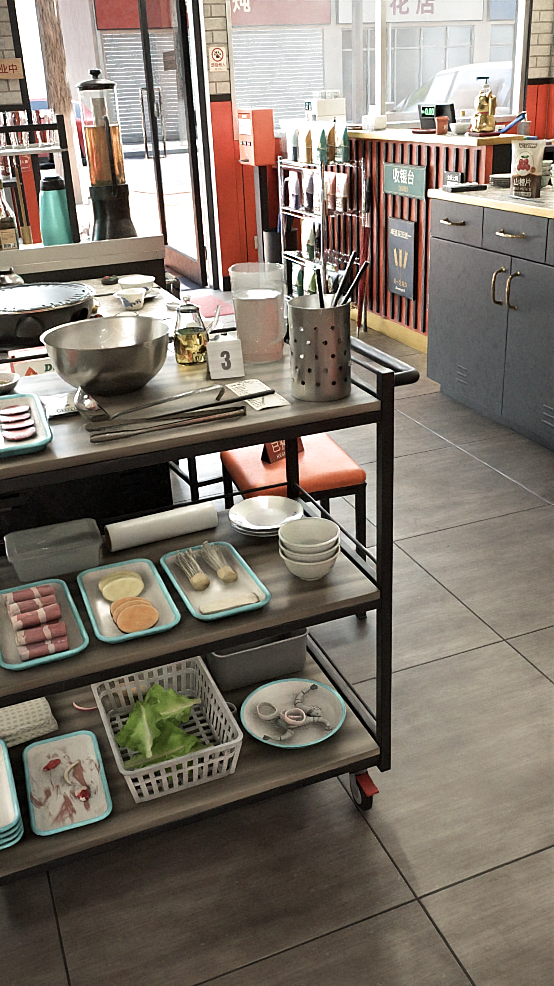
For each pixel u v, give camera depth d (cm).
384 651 159.4
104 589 154.3
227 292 628.3
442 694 207.4
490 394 356.4
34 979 144.9
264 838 170.0
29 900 159.3
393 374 138.2
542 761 185.7
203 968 145.4
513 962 143.9
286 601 152.0
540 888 156.7
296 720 172.8
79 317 237.4
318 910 154.6
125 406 142.3
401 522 289.1
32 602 146.6
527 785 179.6
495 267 336.6
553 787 178.8
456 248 358.9
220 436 131.2
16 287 239.1
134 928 153.0
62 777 164.3
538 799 176.0
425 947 147.1
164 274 311.0
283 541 154.1
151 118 685.5
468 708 202.3
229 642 145.8
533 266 315.3
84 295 223.6
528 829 169.1
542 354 320.2
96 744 169.9
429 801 176.8
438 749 190.4
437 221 368.2
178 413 134.1
